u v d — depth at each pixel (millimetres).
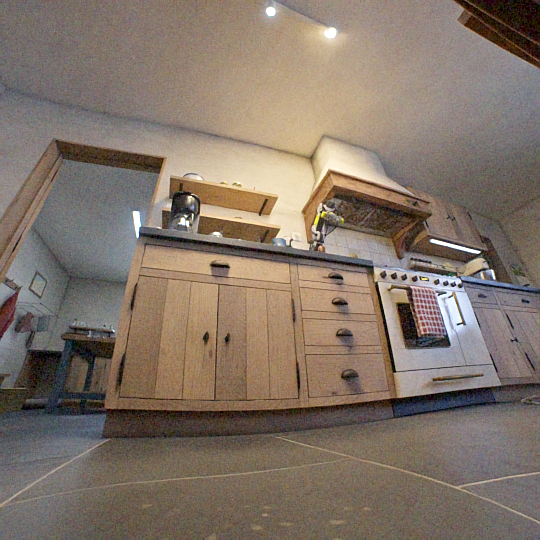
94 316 5167
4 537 260
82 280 5411
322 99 2345
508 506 268
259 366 1127
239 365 1103
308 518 254
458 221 2863
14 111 2017
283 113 2476
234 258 1342
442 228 2648
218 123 2544
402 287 1509
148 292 1122
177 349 1052
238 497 320
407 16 1771
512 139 2707
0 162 1766
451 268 2832
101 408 4043
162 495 329
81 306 5163
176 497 322
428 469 384
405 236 2565
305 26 1811
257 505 293
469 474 353
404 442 607
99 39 1825
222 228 1968
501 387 1589
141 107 2317
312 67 2080
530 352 1786
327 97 2327
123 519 267
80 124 2177
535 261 3515
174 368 1013
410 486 322
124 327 1021
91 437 851
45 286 4332
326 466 456
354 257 1629
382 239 2698
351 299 1457
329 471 421
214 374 1053
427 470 379
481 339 1628
